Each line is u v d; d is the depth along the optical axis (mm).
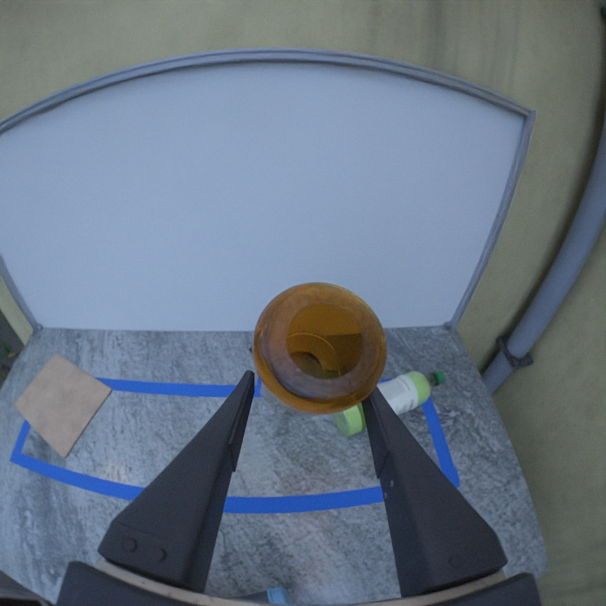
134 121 380
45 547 244
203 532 62
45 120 326
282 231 560
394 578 303
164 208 502
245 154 451
